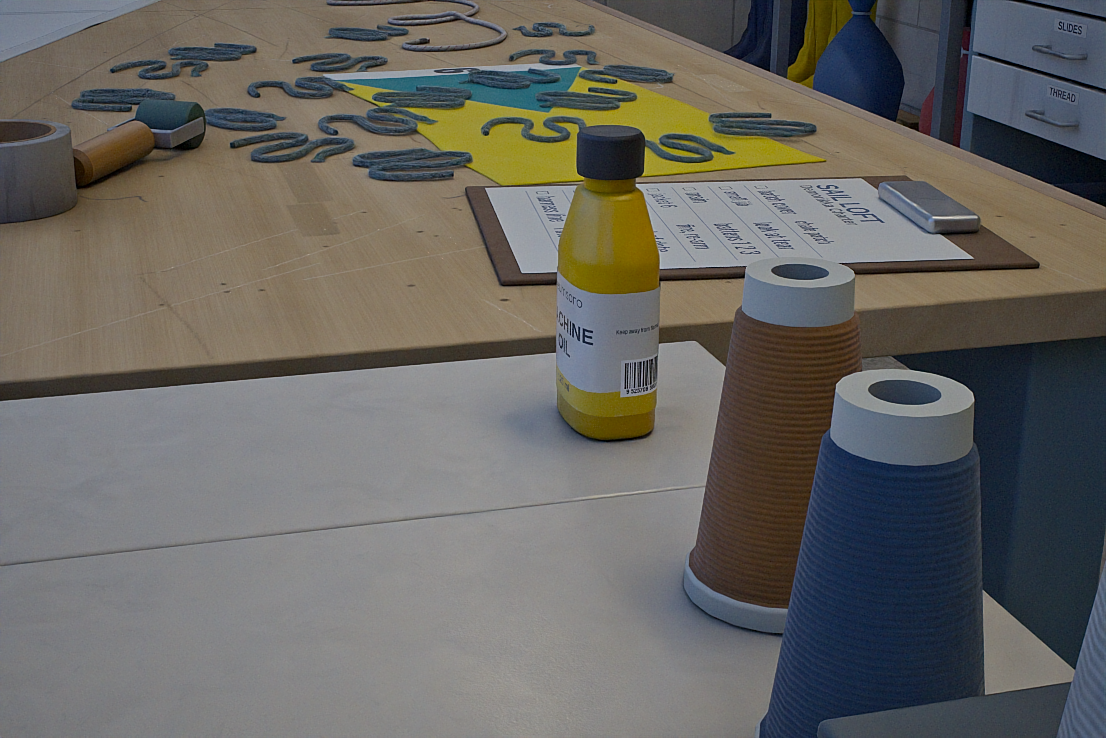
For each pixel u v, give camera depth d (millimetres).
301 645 524
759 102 1449
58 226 1023
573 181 1149
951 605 417
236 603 551
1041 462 994
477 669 511
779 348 513
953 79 3302
